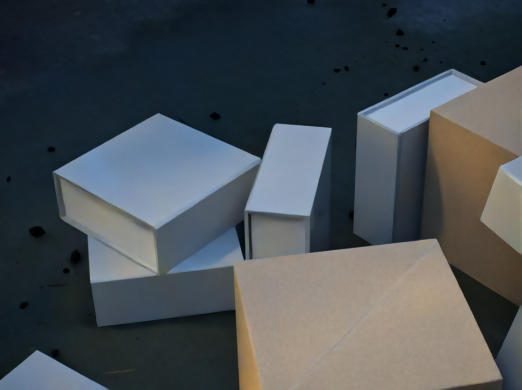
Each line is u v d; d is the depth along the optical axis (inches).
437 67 33.71
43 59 34.71
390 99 24.67
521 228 18.66
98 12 37.88
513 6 37.97
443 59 34.20
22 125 30.97
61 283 24.61
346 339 17.07
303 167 22.20
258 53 34.67
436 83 25.54
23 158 29.38
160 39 35.75
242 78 33.18
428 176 24.42
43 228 26.50
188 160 23.97
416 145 23.95
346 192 27.67
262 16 37.21
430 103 24.69
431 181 24.41
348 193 27.63
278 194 21.36
